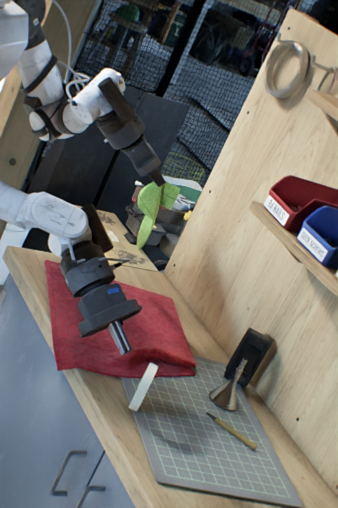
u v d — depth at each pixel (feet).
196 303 7.247
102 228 5.832
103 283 5.674
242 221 6.933
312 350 6.099
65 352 5.856
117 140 6.720
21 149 10.137
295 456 5.946
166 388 5.982
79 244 5.698
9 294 6.917
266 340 6.319
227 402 6.058
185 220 12.882
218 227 7.169
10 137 10.005
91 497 5.513
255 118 7.003
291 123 6.646
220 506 5.112
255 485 5.418
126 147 6.822
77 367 5.757
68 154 13.294
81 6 9.566
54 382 6.120
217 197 7.242
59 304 6.372
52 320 6.133
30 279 6.564
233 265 6.938
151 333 6.577
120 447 5.205
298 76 6.540
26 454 6.284
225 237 7.075
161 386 5.977
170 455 5.318
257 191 6.843
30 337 6.516
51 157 13.458
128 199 14.164
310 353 6.110
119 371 5.895
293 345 6.257
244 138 7.077
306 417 6.046
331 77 6.373
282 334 6.366
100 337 6.200
